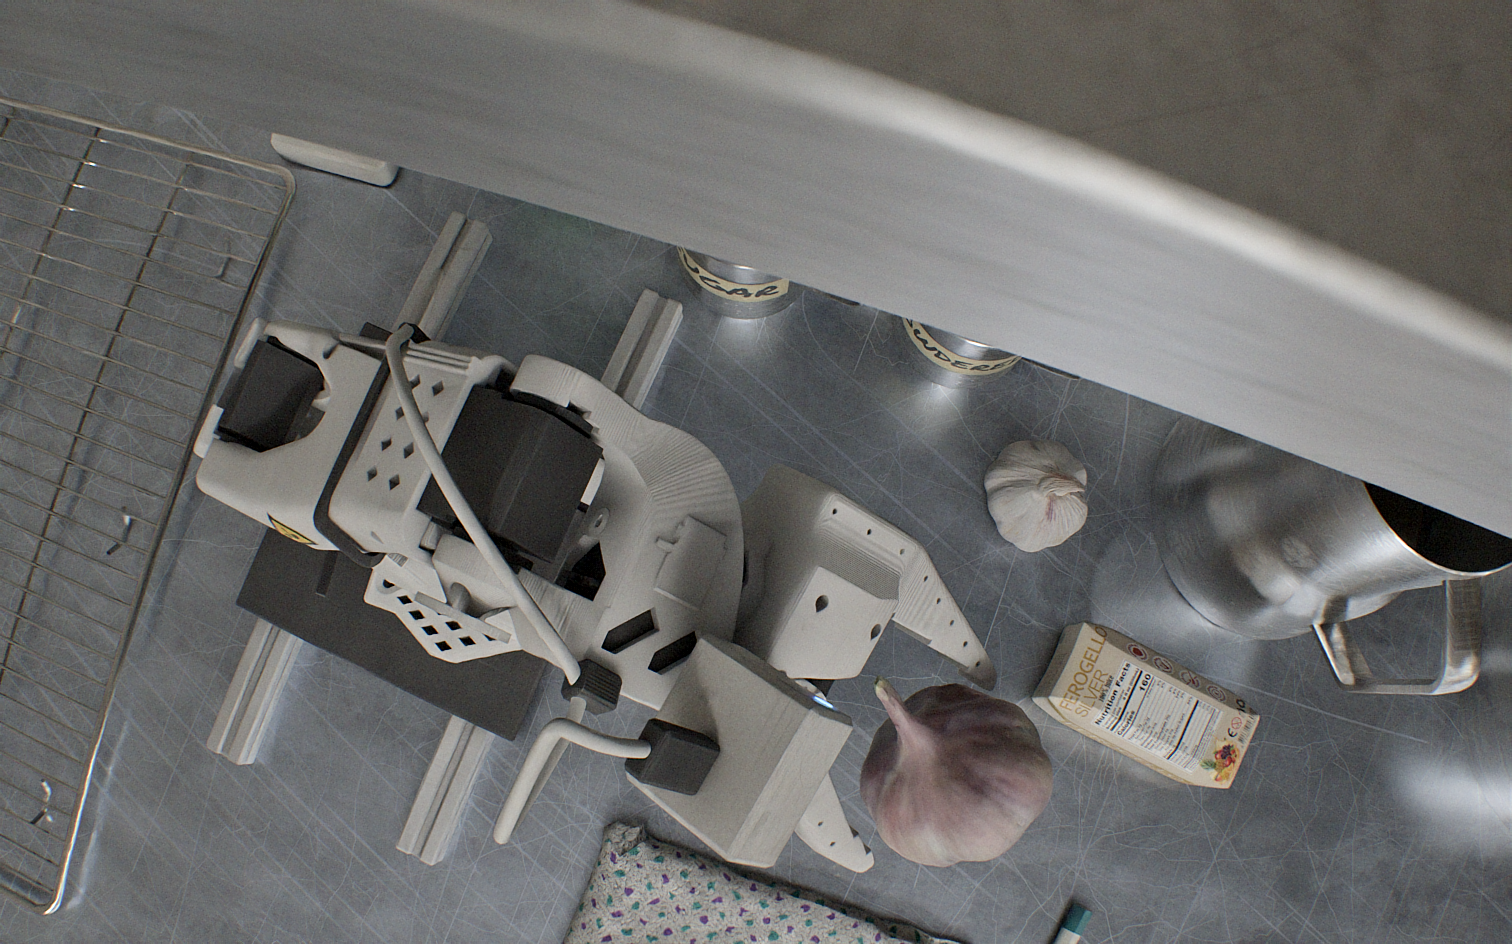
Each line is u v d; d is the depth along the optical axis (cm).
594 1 7.3
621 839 54.6
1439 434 8.7
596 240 61.5
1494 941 56.8
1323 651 52.4
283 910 55.0
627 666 29.1
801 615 30.6
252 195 61.3
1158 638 59.1
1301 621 53.3
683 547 29.6
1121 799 57.6
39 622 56.8
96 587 57.3
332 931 54.9
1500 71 7.6
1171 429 60.7
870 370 60.9
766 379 60.6
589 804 56.7
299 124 10.1
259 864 55.3
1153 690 54.5
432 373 29.8
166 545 57.9
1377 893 57.1
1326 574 48.0
